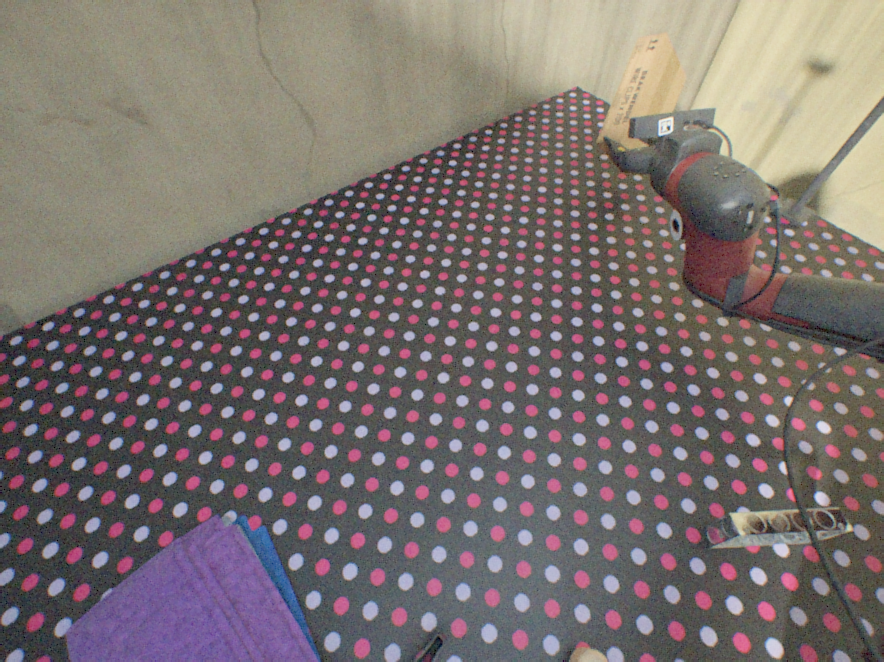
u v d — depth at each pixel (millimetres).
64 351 718
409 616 499
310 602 509
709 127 643
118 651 449
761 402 646
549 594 509
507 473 591
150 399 665
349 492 580
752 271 591
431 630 491
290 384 676
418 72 928
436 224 884
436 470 595
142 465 606
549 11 1023
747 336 714
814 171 1522
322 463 603
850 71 1317
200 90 713
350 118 906
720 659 472
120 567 533
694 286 623
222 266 825
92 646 453
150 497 580
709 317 738
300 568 529
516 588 513
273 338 727
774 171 1627
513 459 602
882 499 565
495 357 698
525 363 691
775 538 538
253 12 684
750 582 513
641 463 596
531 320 740
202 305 770
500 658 476
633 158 689
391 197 935
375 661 476
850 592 506
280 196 933
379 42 834
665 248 834
